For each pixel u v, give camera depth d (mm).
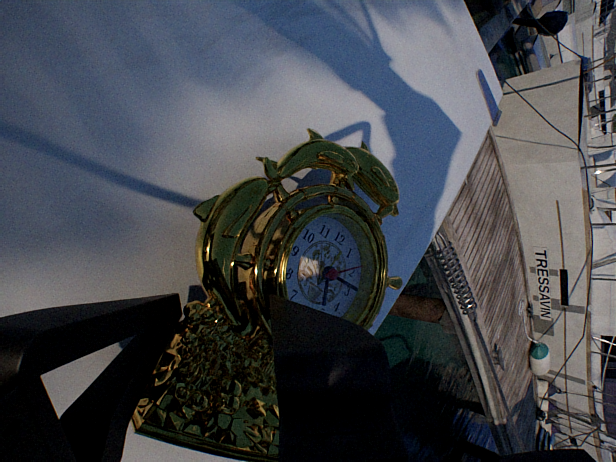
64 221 106
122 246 123
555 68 3932
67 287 106
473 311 972
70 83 105
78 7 105
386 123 233
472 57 367
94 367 111
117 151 121
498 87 432
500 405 2113
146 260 130
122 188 123
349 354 53
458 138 311
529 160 2573
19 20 95
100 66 112
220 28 149
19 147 94
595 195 2931
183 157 140
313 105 189
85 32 107
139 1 120
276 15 171
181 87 138
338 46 203
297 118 181
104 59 113
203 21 142
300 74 183
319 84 192
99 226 116
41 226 100
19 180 95
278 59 173
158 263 133
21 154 95
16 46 94
